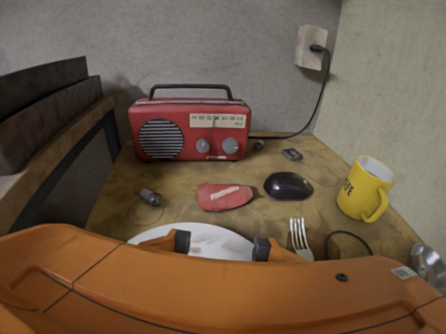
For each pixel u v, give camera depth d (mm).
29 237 52
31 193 143
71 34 311
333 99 485
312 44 392
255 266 70
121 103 441
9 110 144
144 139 333
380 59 300
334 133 497
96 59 364
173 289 52
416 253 181
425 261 166
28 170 142
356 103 400
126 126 480
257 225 257
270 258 105
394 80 277
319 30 374
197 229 224
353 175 256
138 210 263
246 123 343
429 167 217
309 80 491
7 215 104
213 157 377
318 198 309
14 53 278
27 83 168
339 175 375
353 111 414
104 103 355
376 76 322
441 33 143
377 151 347
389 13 236
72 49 332
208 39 394
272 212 279
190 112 319
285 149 443
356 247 215
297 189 288
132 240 196
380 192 208
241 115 332
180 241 109
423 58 197
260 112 528
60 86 242
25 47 283
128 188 302
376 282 50
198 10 350
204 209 276
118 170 343
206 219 262
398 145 289
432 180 210
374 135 353
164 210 269
